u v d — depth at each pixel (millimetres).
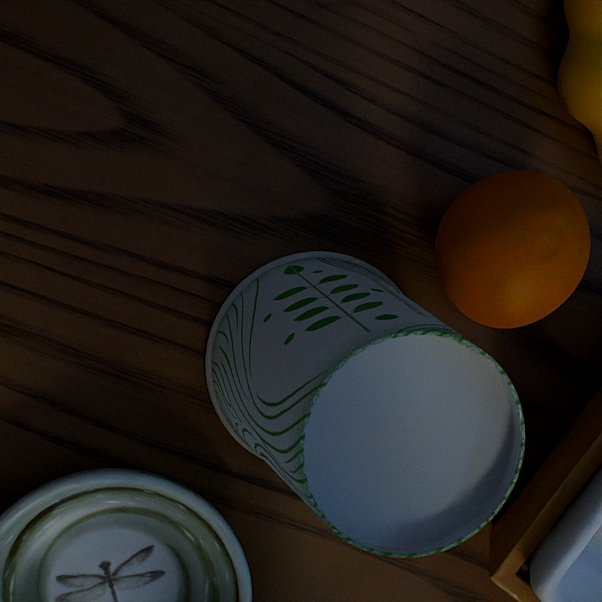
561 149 286
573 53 264
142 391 276
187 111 263
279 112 268
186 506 265
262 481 288
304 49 266
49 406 272
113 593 277
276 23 263
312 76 268
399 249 282
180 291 272
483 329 292
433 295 287
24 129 256
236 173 269
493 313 249
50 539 269
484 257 239
